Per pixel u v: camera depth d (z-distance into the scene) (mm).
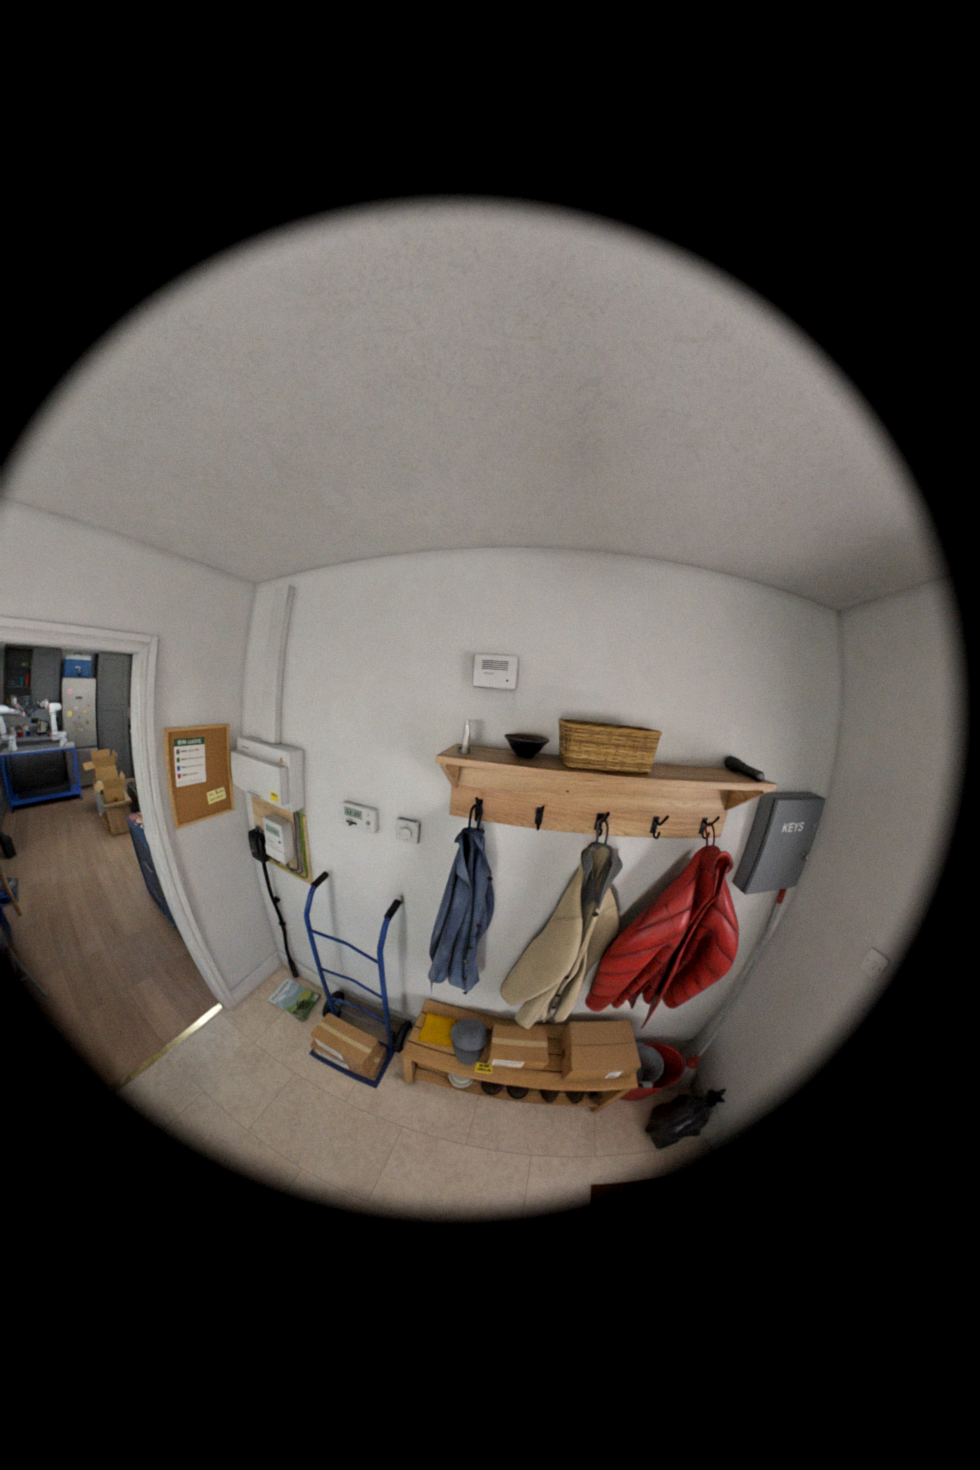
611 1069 411
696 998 578
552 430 326
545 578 765
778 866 470
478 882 732
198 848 857
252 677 1110
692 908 525
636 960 517
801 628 505
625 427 274
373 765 934
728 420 168
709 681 637
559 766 625
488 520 653
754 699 587
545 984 604
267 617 1077
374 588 918
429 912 899
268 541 729
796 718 528
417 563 873
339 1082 537
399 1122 383
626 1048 483
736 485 281
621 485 420
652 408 217
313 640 996
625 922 706
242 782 982
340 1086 516
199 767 900
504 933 823
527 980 671
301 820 1013
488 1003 845
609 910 647
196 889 801
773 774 561
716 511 377
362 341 167
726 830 614
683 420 213
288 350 153
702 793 632
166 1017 452
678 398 179
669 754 680
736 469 247
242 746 1028
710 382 127
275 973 1106
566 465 406
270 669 1018
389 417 322
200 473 348
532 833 795
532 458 406
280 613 1000
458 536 751
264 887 1177
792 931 404
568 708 762
